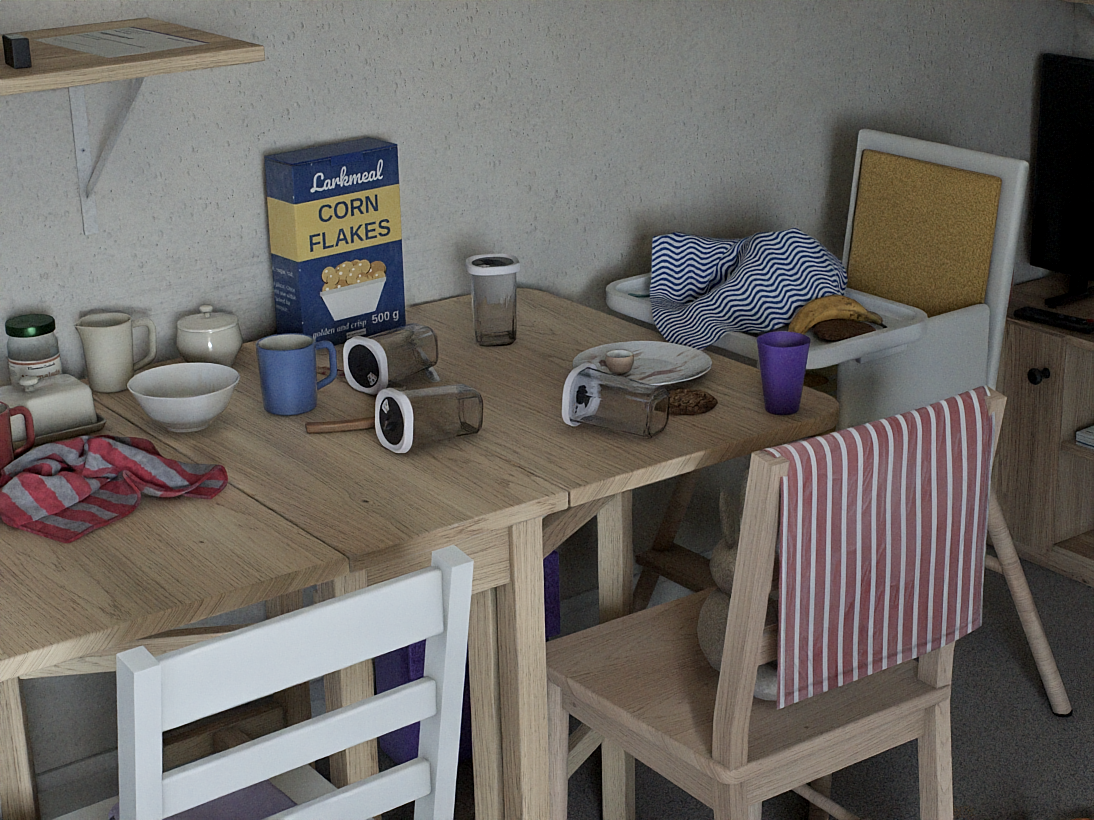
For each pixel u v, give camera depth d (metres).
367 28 3.016
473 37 3.135
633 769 3.030
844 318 2.955
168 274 2.926
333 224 2.914
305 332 2.929
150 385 2.677
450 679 1.977
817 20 3.562
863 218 3.318
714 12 3.415
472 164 3.198
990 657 3.564
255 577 2.183
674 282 3.110
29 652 2.025
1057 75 3.826
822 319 2.938
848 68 3.639
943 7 3.744
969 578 2.385
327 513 2.351
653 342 2.894
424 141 3.131
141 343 2.930
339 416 2.674
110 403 2.748
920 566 2.331
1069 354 3.737
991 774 3.177
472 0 3.115
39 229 2.788
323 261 2.919
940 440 2.303
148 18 2.784
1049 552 3.903
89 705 3.040
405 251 3.165
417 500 2.383
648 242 3.463
